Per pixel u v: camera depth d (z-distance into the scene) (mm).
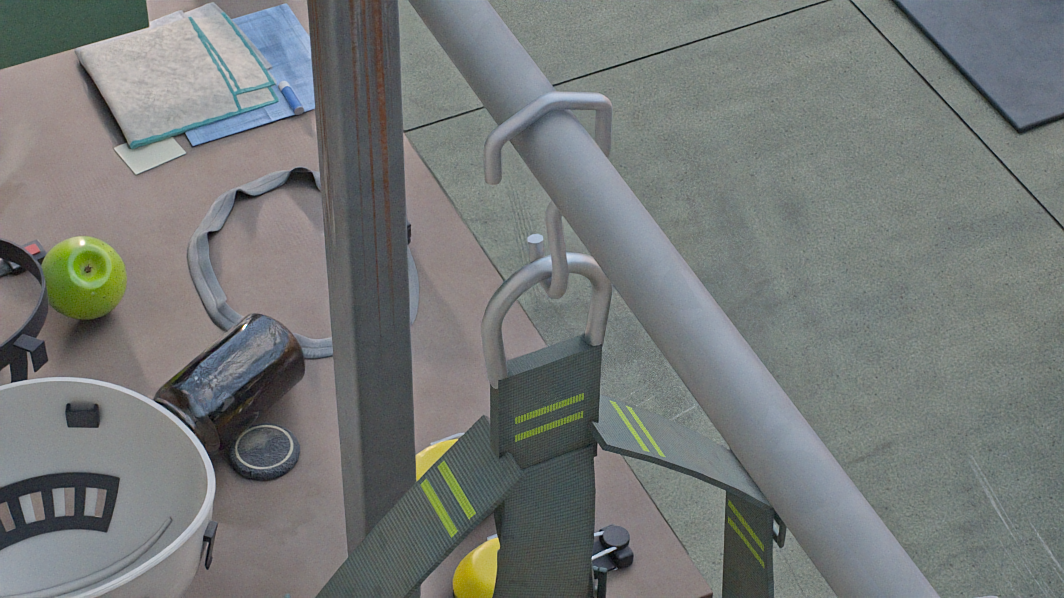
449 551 1029
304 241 2112
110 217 2131
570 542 1075
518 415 1012
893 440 3075
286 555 1857
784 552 2940
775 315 3235
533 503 1054
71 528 1808
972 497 3007
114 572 1799
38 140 2205
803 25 3691
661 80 3591
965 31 3666
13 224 2123
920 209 3392
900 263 3312
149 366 2000
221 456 1930
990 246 3339
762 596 1173
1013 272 3302
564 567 1081
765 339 3202
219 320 2035
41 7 1228
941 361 3177
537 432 1027
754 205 3393
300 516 1885
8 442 1771
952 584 2907
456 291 2069
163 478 1786
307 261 2094
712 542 2950
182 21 2304
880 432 3085
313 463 1925
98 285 1991
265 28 2324
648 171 3443
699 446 1111
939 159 3469
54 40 1246
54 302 2001
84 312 2002
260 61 2275
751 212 3383
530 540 1069
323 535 1872
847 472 3035
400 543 1046
